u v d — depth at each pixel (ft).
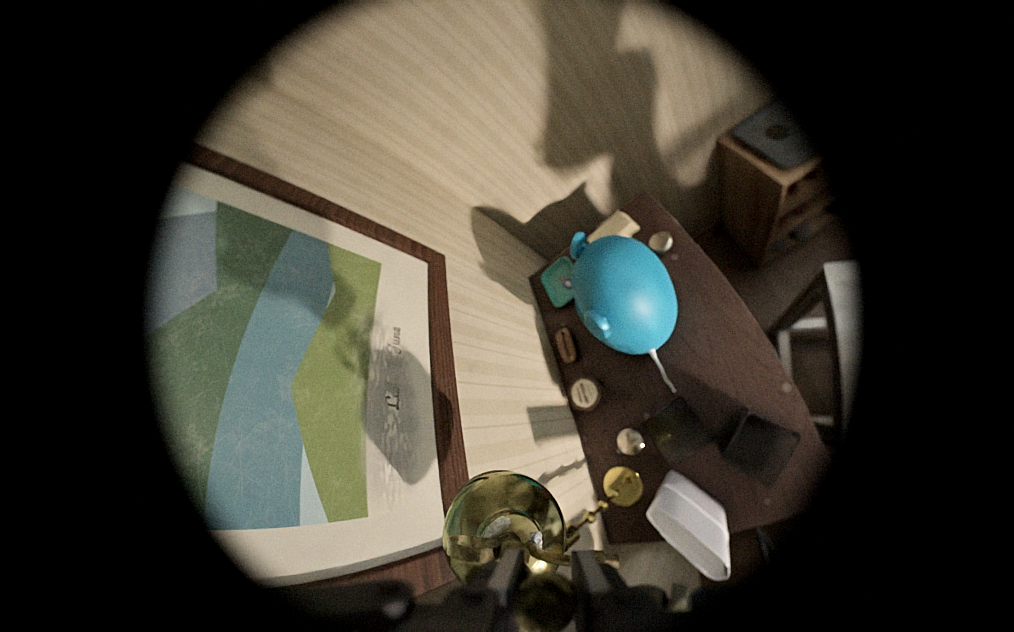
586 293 1.082
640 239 1.587
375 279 0.966
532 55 1.246
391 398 0.771
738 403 0.961
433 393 0.891
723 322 1.106
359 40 0.961
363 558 0.457
